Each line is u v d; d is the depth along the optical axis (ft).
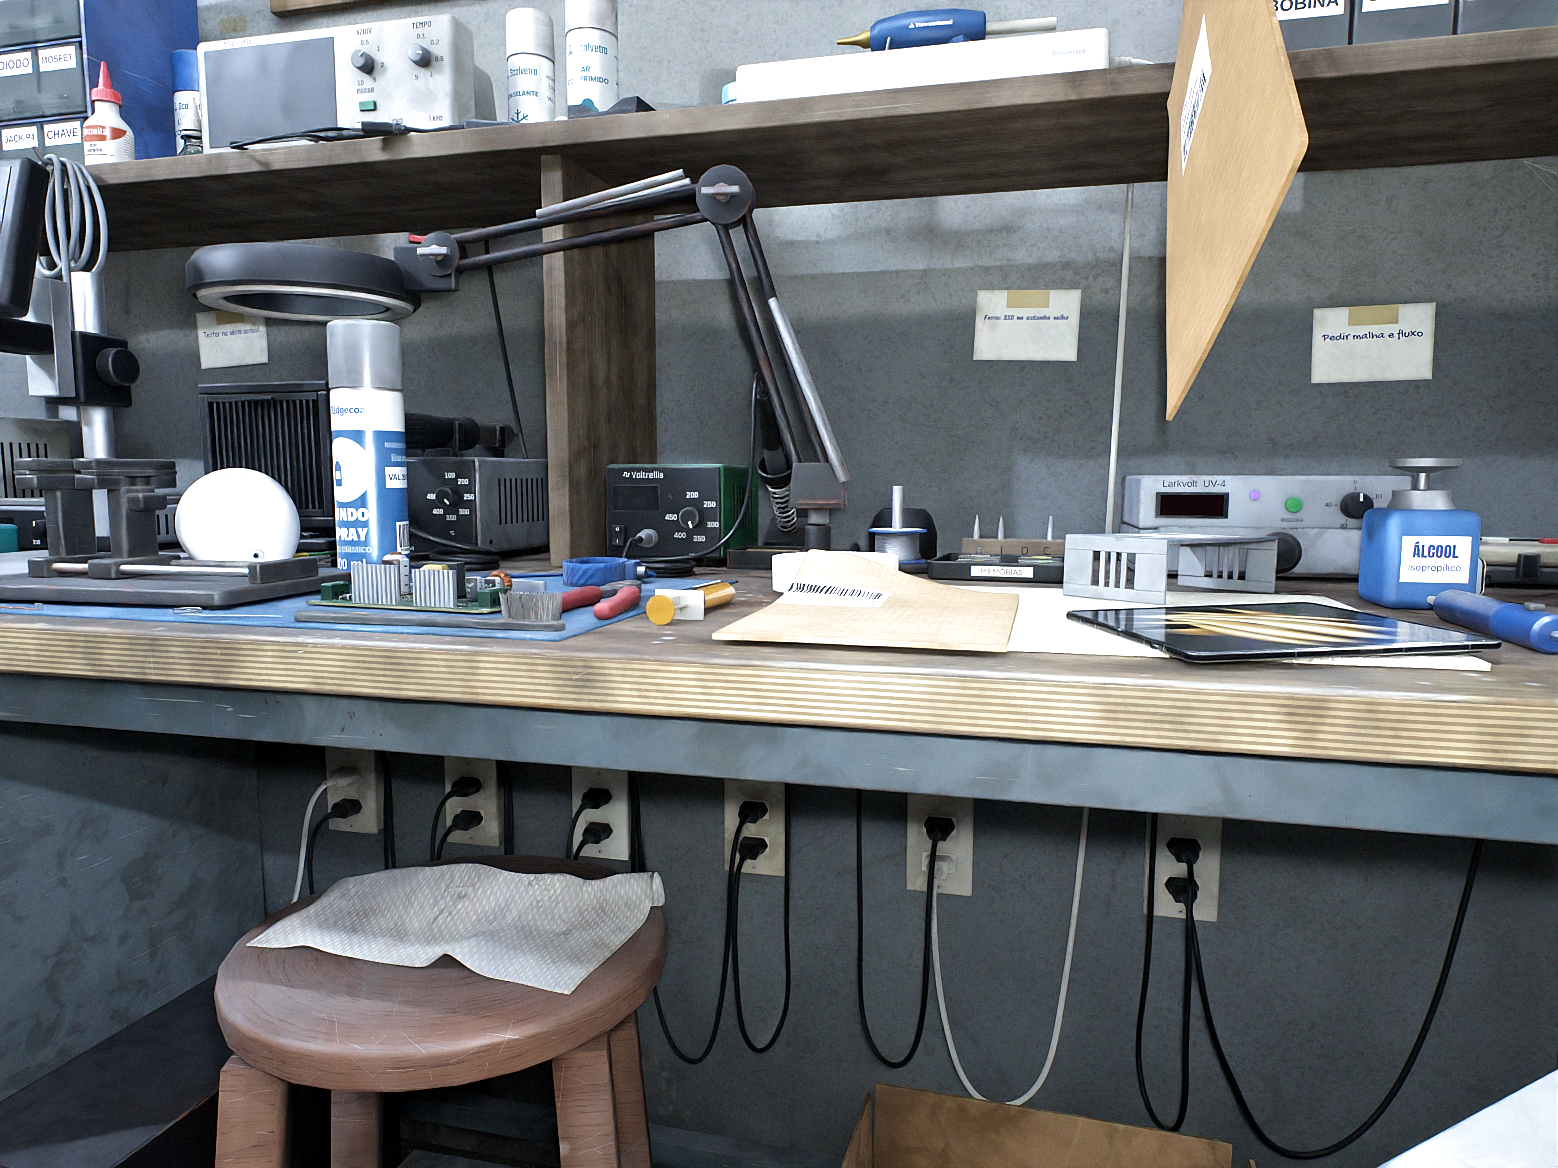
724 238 2.752
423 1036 1.890
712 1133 4.286
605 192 2.750
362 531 2.604
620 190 2.743
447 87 3.341
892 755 1.641
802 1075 4.153
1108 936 3.777
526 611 1.846
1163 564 2.122
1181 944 3.713
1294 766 1.489
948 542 3.772
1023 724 1.466
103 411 3.062
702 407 3.957
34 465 2.266
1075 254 3.553
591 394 3.244
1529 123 2.735
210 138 3.569
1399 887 3.507
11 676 2.097
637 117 2.862
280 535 2.877
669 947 4.244
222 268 2.668
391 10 4.110
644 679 1.609
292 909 2.433
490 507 3.348
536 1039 1.944
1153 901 3.564
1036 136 2.847
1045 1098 3.905
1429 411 3.330
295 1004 1.992
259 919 4.245
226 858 4.061
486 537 3.330
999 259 3.619
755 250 2.744
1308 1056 3.643
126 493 2.311
